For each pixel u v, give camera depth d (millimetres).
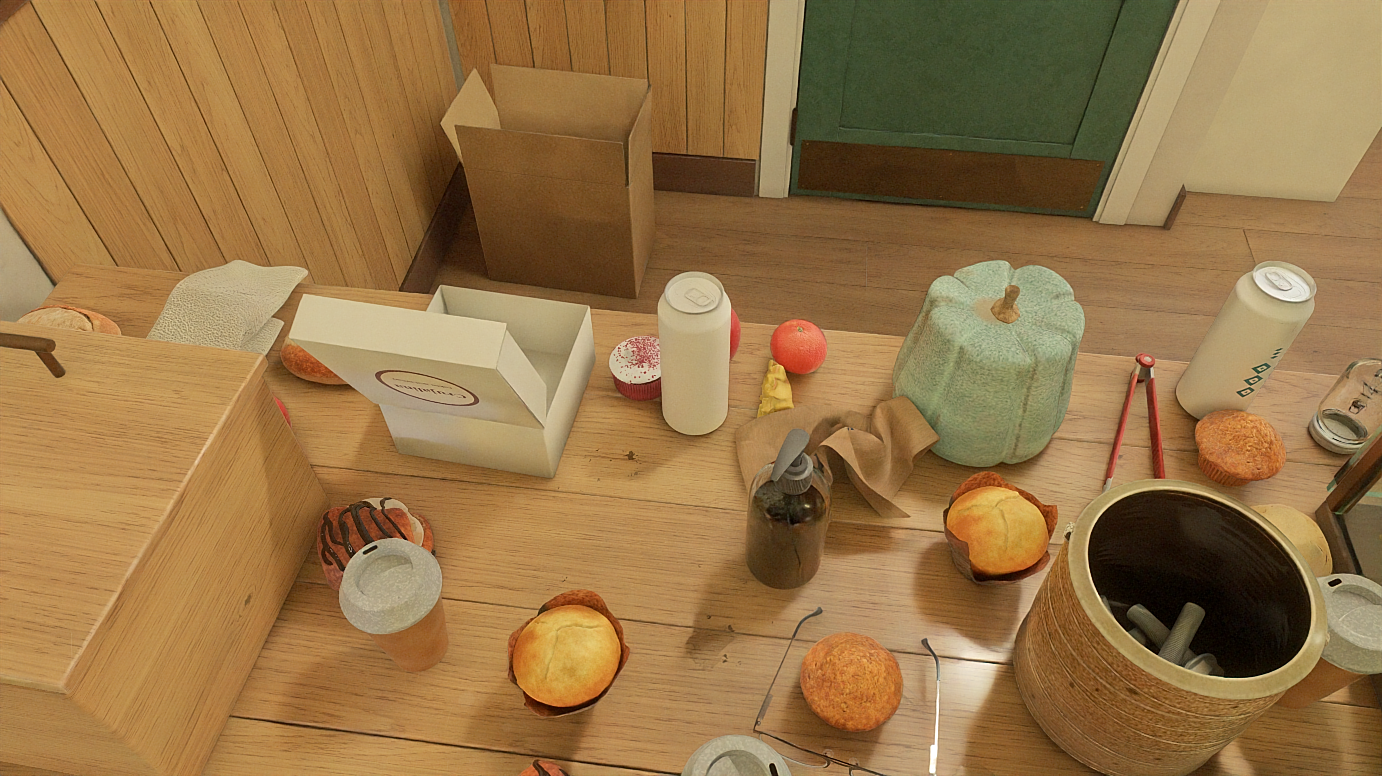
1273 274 873
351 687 800
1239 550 720
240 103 1549
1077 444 958
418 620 728
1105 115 2346
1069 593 678
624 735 773
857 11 2234
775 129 2485
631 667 810
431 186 2389
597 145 2058
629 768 760
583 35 2353
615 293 2396
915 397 914
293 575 855
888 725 777
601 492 924
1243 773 751
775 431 937
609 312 1080
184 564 696
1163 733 665
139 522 657
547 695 725
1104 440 961
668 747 766
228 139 1525
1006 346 838
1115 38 2197
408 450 947
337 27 1840
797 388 1006
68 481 680
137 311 1084
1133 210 2542
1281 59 2346
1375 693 790
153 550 654
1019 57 2269
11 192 1114
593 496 921
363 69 1964
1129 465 941
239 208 1574
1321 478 930
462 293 997
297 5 1691
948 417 893
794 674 805
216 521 729
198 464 692
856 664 739
